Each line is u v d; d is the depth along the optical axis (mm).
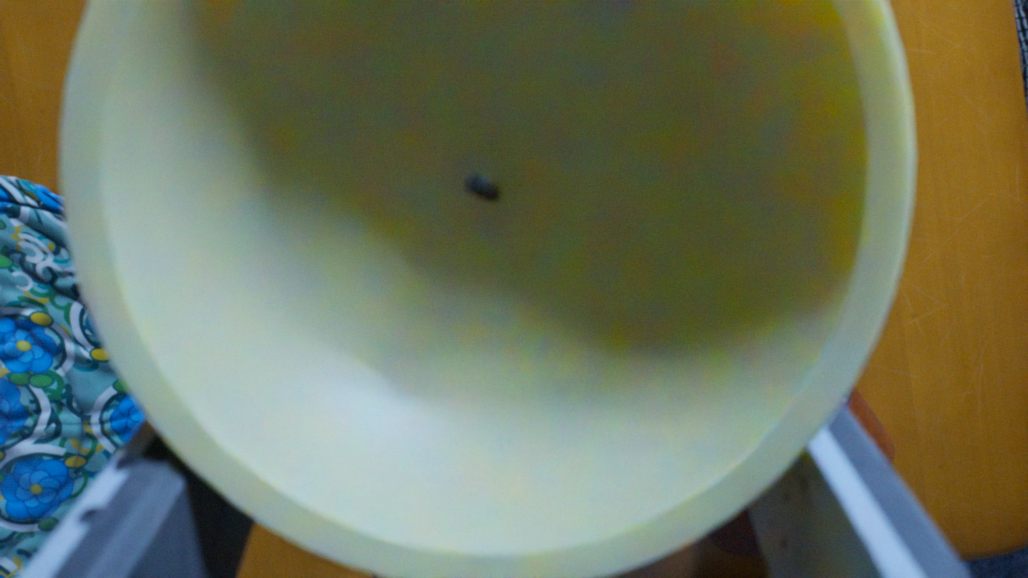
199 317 83
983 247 435
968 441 441
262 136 91
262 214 93
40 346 432
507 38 94
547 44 94
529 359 98
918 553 63
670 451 84
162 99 79
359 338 97
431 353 98
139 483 75
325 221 96
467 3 92
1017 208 434
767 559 92
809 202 81
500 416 96
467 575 79
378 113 95
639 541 78
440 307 99
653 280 96
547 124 97
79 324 430
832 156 78
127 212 77
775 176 85
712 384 86
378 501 83
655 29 90
